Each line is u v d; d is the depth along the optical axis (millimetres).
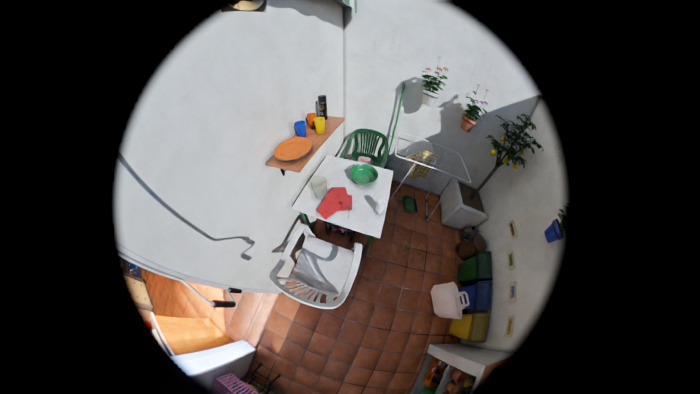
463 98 843
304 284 932
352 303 1238
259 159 650
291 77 591
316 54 651
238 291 462
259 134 586
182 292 1014
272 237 960
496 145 739
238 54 257
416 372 679
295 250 1417
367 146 1868
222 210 503
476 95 732
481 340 476
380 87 1162
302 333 1037
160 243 213
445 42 490
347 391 616
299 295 679
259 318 1082
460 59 549
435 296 1122
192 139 280
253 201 696
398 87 1090
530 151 529
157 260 192
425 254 1500
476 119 846
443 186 1845
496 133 866
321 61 741
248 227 698
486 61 394
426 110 1161
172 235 267
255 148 597
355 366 819
